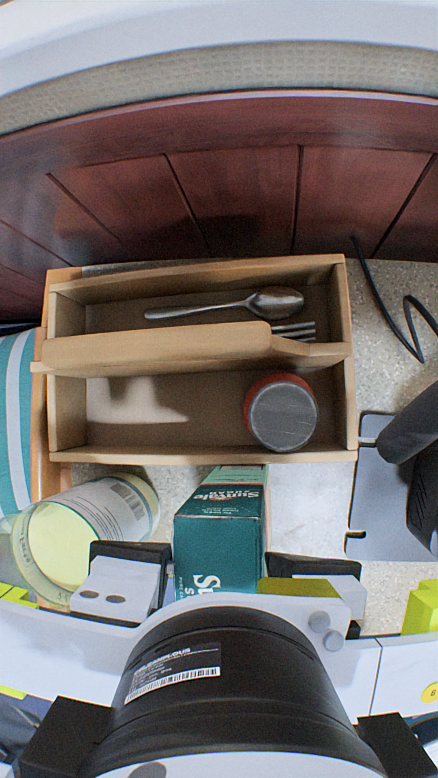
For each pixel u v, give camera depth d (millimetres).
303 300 297
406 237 300
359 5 69
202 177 237
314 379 308
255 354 174
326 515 305
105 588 102
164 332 179
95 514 228
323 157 203
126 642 82
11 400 534
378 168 205
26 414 531
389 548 284
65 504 220
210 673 55
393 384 300
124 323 342
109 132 179
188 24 82
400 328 301
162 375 332
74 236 336
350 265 312
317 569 118
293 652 66
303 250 358
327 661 80
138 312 340
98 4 78
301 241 336
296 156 205
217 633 69
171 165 224
